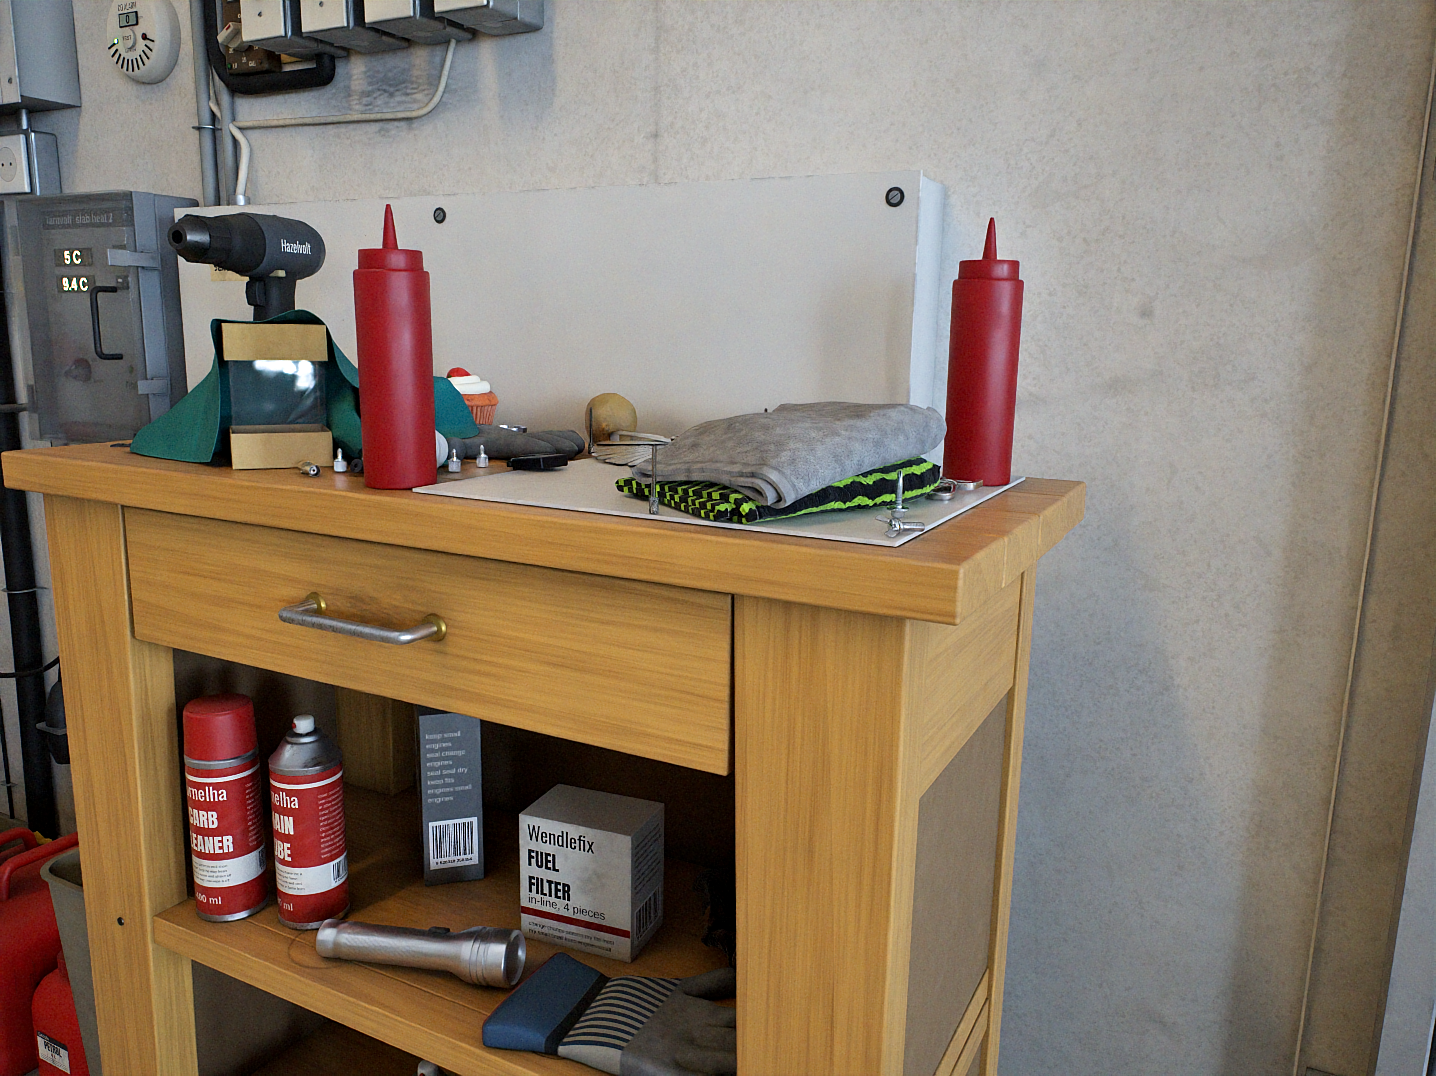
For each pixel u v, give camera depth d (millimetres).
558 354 1189
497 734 1277
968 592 603
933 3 1024
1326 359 921
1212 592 994
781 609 664
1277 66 903
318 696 1321
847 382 1037
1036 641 1078
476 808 1111
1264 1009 1032
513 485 825
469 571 780
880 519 656
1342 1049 1005
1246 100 918
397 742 1320
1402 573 921
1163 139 952
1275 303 932
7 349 1788
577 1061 853
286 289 1099
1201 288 957
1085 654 1057
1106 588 1037
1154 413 992
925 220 1001
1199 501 986
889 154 1067
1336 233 903
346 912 1055
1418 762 883
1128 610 1031
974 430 855
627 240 1125
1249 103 917
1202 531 989
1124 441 1008
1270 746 992
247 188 1490
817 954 692
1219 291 951
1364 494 924
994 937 982
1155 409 991
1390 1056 902
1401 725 939
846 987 686
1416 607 920
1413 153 869
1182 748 1029
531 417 1220
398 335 790
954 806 808
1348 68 880
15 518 1828
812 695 663
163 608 956
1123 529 1021
